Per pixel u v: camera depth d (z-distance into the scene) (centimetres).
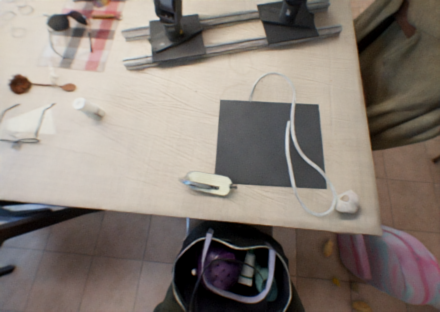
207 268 50.4
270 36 60.7
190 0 70.3
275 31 61.3
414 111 53.9
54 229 116.7
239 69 61.3
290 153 52.8
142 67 61.3
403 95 56.9
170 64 62.0
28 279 109.0
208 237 49.8
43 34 65.8
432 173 126.3
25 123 55.9
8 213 65.0
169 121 56.0
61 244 114.3
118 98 58.3
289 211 48.4
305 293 106.7
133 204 48.8
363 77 80.8
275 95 58.5
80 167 52.0
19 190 50.0
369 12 65.1
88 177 51.2
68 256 112.4
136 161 52.5
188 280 58.4
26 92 59.0
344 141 54.0
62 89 59.3
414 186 123.9
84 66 61.7
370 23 66.6
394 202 121.0
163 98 58.3
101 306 105.1
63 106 57.5
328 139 54.2
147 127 55.5
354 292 106.8
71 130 55.2
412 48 53.8
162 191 50.0
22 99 58.3
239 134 54.5
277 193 49.9
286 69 61.3
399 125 59.3
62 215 62.1
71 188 50.3
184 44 59.8
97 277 109.2
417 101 51.2
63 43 64.5
